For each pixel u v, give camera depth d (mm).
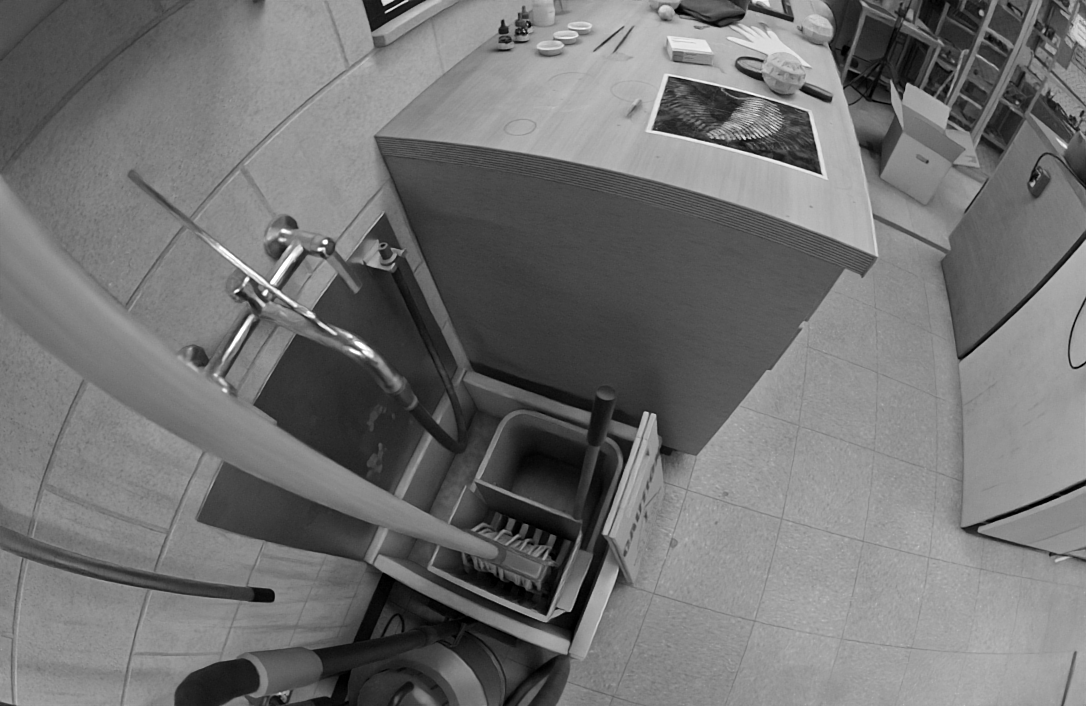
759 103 569
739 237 494
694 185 469
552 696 471
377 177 605
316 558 715
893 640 896
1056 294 752
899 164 1703
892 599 960
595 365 925
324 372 626
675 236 537
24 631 129
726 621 1001
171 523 379
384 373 390
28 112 107
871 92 2042
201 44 249
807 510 1125
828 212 450
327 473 183
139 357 81
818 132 536
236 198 382
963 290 1343
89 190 205
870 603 967
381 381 399
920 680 808
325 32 387
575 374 999
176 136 276
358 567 882
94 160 198
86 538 249
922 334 1383
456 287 861
